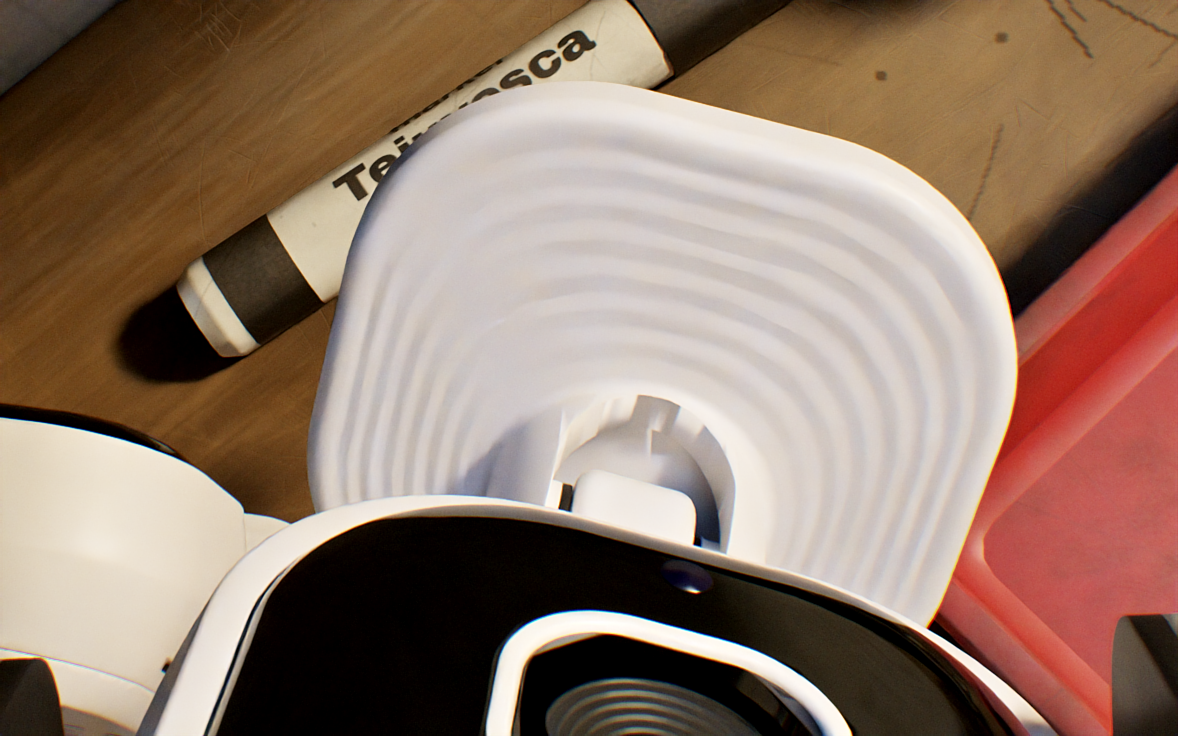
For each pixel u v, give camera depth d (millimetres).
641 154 156
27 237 382
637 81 354
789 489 164
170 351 367
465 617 108
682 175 156
